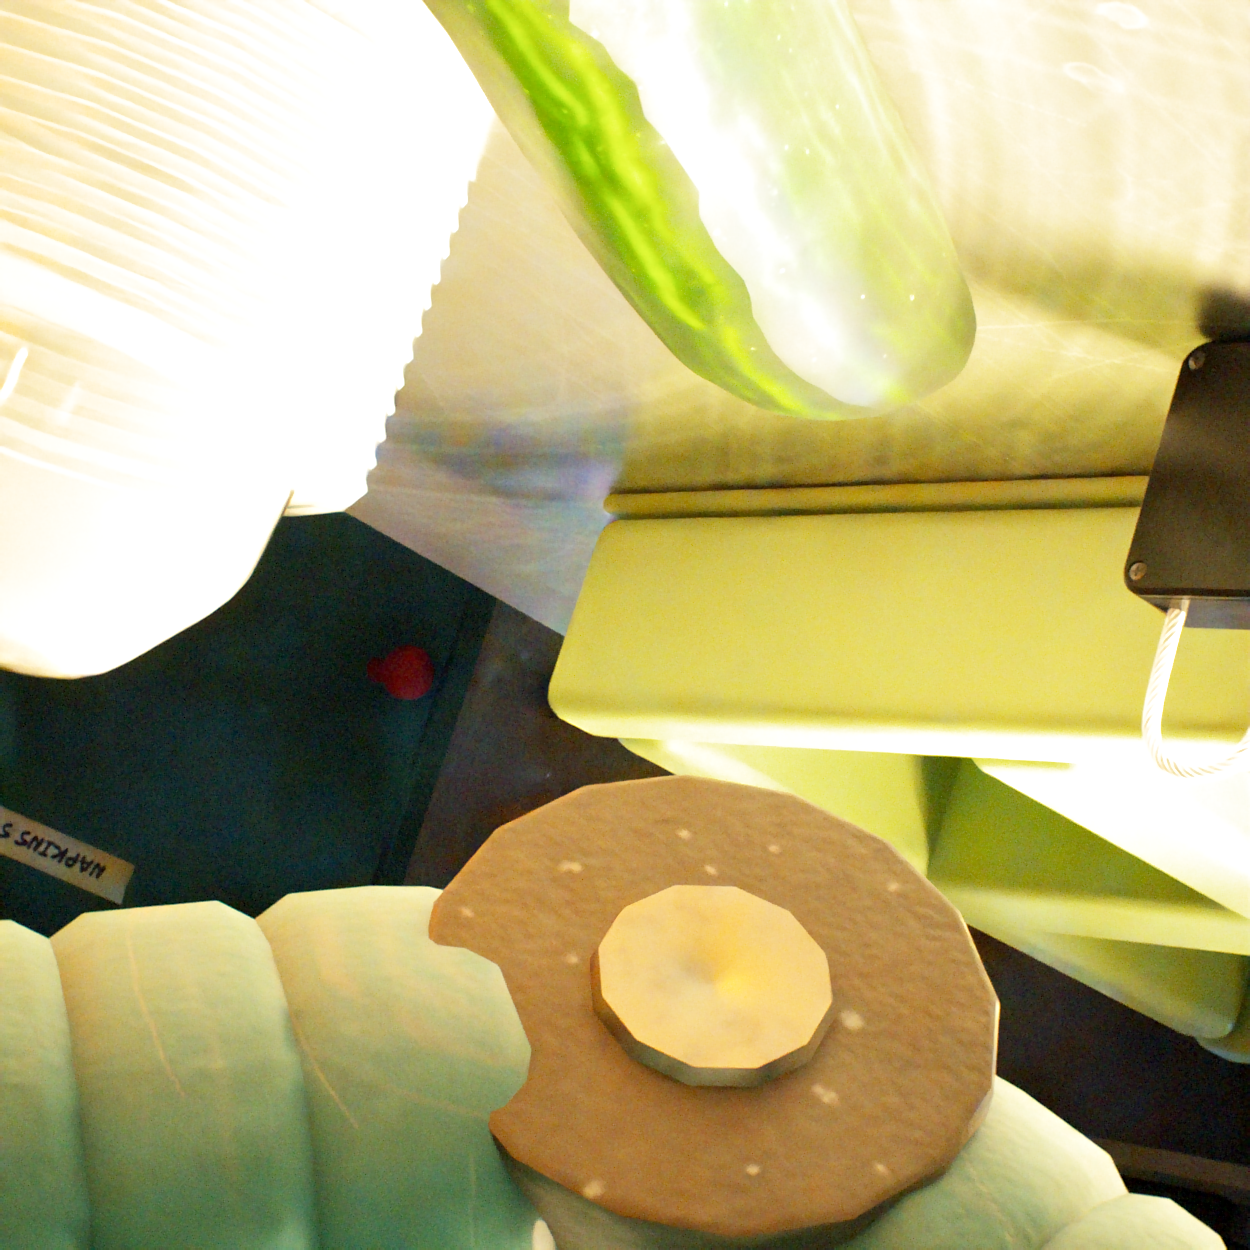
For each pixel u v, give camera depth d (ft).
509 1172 0.243
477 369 1.753
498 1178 0.242
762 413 1.674
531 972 0.254
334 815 6.415
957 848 1.989
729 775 1.899
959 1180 0.247
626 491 1.885
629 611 1.833
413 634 6.540
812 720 1.691
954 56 1.210
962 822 1.994
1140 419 1.512
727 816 0.269
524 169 1.454
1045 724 1.563
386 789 6.505
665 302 1.174
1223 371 1.378
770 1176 0.243
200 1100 0.240
